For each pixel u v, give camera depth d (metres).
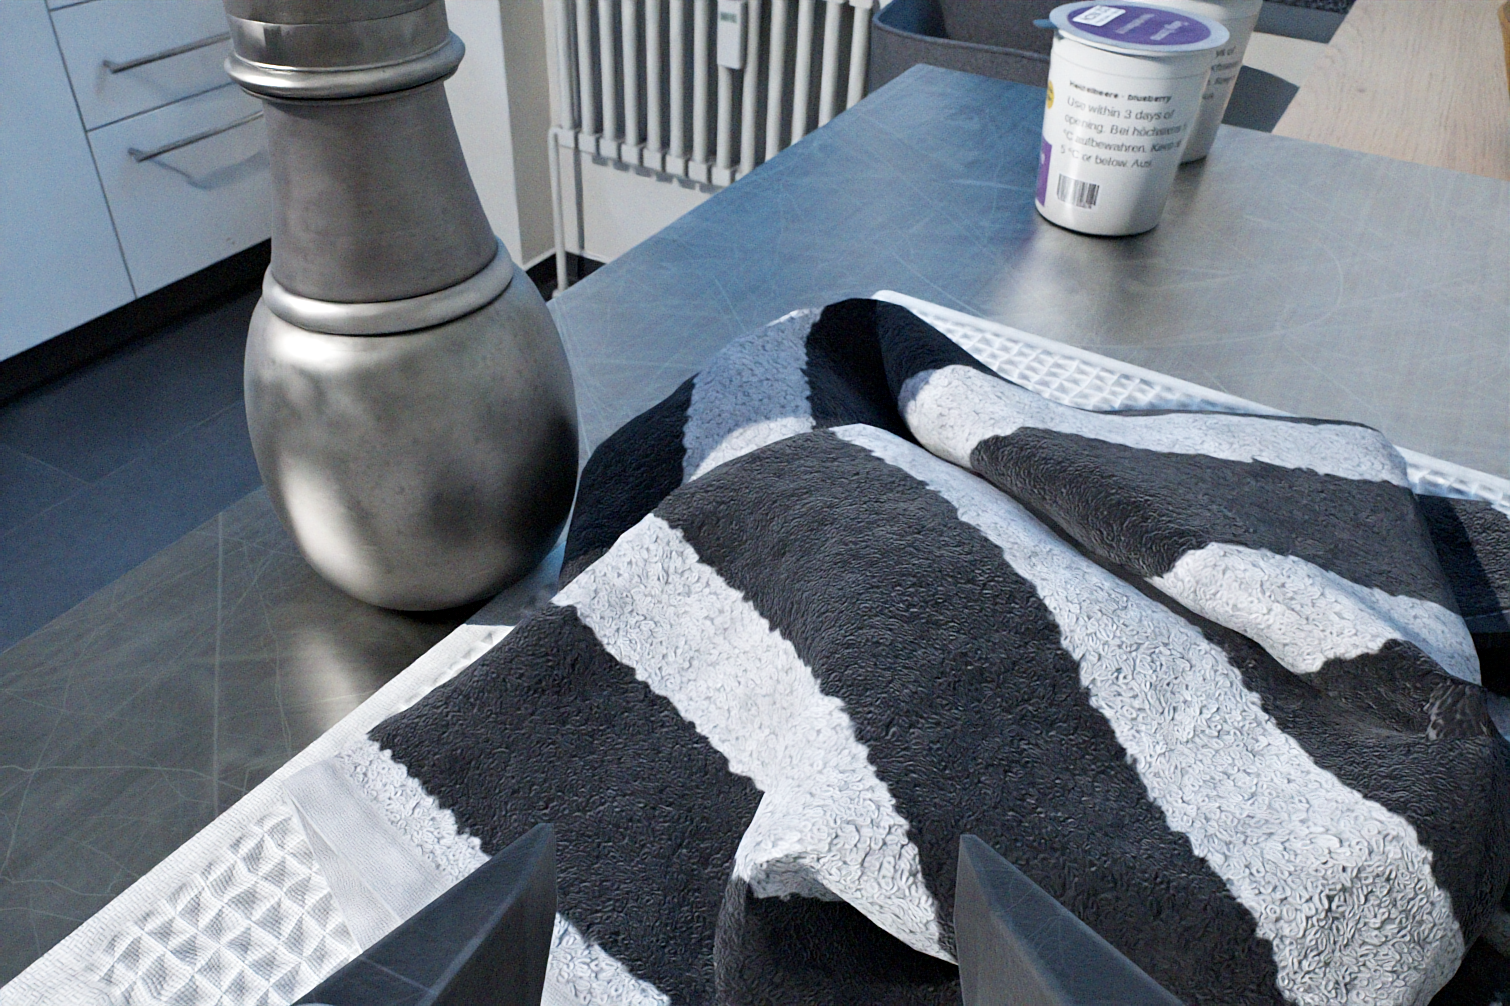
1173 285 0.471
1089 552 0.271
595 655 0.260
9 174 1.800
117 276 2.013
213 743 0.270
